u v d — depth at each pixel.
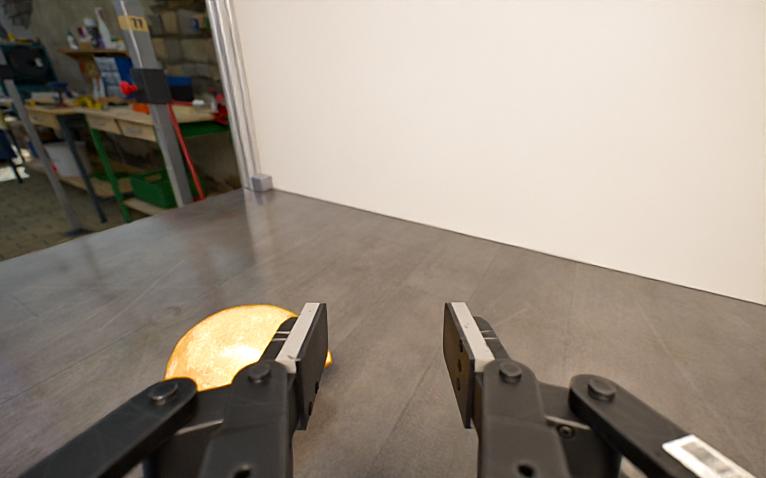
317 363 0.105
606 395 0.070
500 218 0.445
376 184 0.527
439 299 0.342
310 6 0.468
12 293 0.342
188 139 2.752
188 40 2.305
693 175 0.329
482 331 0.107
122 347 0.278
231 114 0.593
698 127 0.314
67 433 0.213
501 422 0.058
